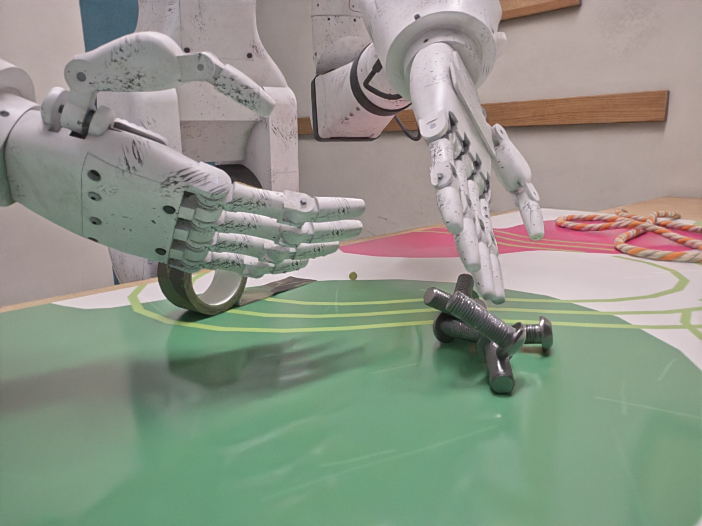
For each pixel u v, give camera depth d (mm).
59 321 405
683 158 1171
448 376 295
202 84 595
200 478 211
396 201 1835
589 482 203
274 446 232
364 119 693
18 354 343
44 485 210
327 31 747
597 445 227
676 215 789
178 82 247
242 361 323
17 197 278
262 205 274
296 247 316
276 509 193
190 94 590
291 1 2079
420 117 327
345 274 523
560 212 892
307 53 2058
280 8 2136
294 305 429
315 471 214
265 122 649
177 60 242
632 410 254
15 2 910
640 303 412
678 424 241
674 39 1147
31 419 261
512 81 1443
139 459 225
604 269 516
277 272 335
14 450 234
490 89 1496
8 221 950
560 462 216
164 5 564
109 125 259
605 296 431
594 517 184
